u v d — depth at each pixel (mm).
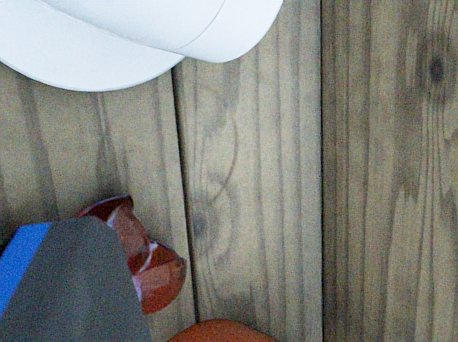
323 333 468
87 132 304
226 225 379
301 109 393
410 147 364
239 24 244
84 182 310
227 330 379
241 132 366
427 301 391
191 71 333
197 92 339
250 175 380
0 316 58
